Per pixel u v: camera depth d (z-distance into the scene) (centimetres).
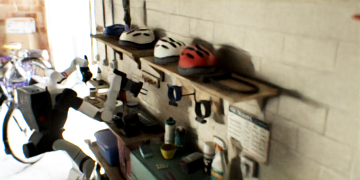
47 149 240.5
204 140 209.3
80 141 428.8
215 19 182.6
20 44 596.7
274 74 151.6
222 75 162.6
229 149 188.4
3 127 339.3
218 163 182.6
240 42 167.9
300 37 136.8
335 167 131.5
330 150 132.4
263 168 166.8
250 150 172.2
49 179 346.6
